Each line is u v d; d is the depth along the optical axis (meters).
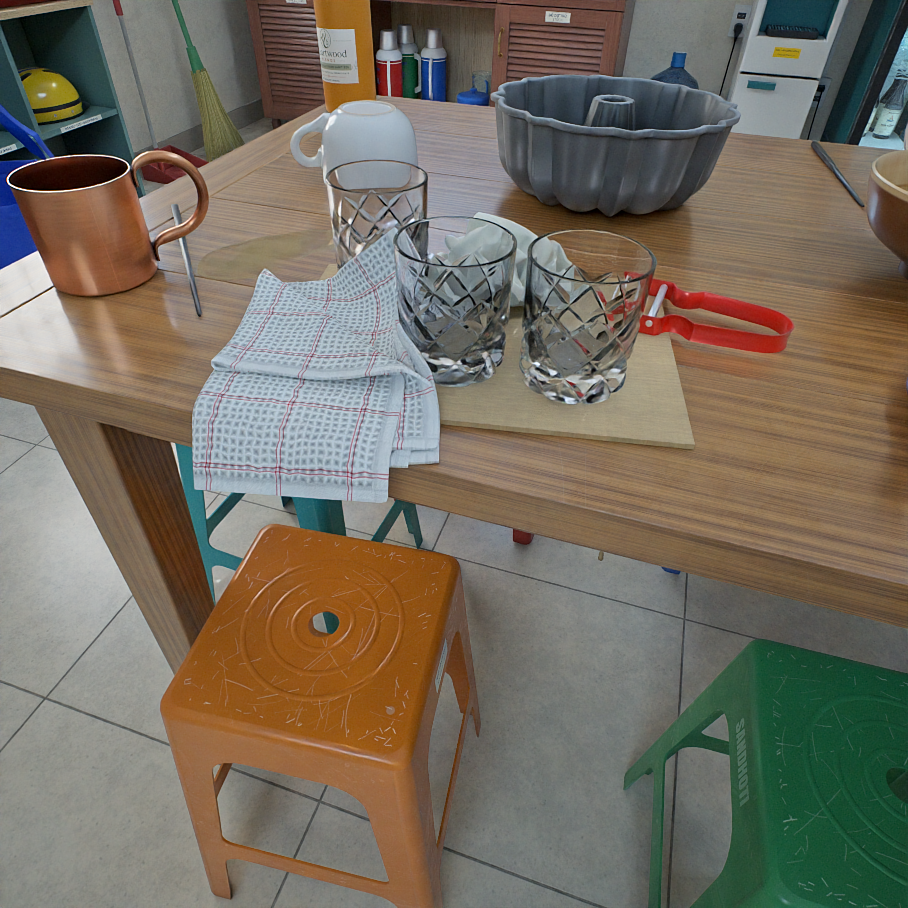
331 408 0.408
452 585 0.689
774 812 0.522
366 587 0.682
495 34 2.783
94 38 2.179
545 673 1.099
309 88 3.192
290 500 1.395
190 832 0.903
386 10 3.222
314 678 0.602
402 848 0.637
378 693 0.592
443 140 0.891
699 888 0.865
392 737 0.562
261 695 0.588
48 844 0.888
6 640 1.124
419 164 0.811
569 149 0.618
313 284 0.535
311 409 0.407
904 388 0.460
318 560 0.708
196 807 0.686
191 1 2.978
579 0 2.614
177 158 0.531
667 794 0.955
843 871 0.492
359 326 0.492
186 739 0.596
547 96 0.778
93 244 0.507
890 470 0.393
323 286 0.534
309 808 0.930
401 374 0.426
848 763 0.553
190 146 3.169
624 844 0.904
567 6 2.639
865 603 0.344
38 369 0.455
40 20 2.199
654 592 1.232
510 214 0.692
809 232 0.672
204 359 0.469
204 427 0.403
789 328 0.489
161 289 0.548
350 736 0.562
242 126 3.518
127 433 0.587
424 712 0.592
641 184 0.634
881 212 0.553
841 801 0.530
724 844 0.906
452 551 1.297
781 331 0.502
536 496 0.370
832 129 2.845
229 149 3.156
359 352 0.438
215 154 3.069
